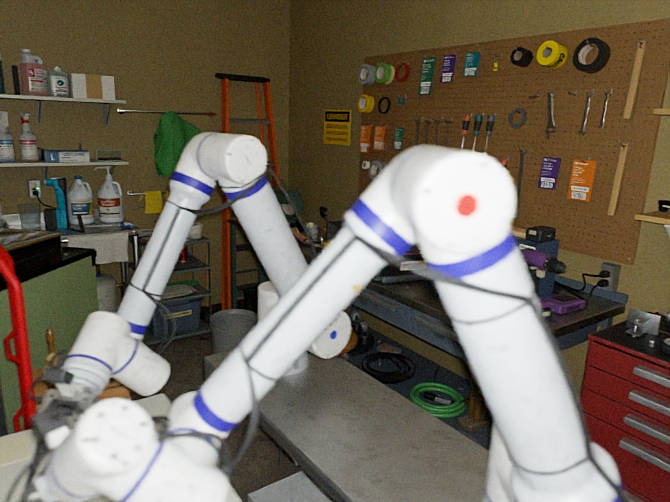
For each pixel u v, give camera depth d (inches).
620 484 29.62
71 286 87.26
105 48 130.49
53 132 127.85
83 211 127.77
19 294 56.11
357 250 30.51
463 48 104.27
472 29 103.14
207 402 32.35
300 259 57.43
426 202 23.19
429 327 79.41
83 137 131.97
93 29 128.04
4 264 55.82
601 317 79.95
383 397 63.18
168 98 142.10
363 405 61.22
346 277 30.76
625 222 82.06
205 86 147.32
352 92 136.84
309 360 72.24
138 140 139.92
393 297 86.37
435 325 78.38
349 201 143.37
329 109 146.26
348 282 30.89
